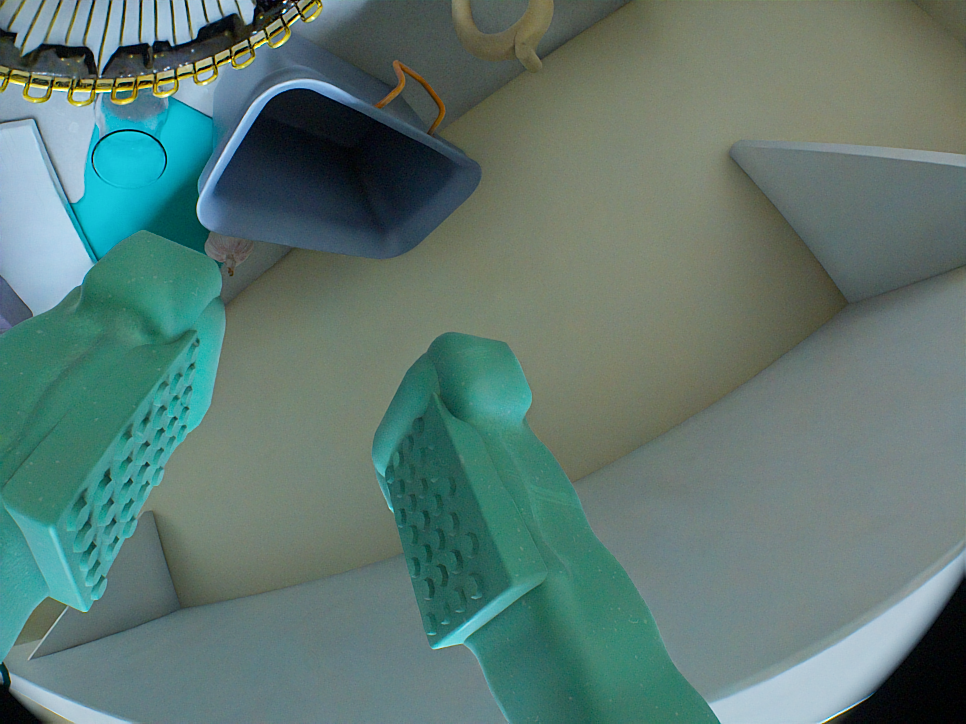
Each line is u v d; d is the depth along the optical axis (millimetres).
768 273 301
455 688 97
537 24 179
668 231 348
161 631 331
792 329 282
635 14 412
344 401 448
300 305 510
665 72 382
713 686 52
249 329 542
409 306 443
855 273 237
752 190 322
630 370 335
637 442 317
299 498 442
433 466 52
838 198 219
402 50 357
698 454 205
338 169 382
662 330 331
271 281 544
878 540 57
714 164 342
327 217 331
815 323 274
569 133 413
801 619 54
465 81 426
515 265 404
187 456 545
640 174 371
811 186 243
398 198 388
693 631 73
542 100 436
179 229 403
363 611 220
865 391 125
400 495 58
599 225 378
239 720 106
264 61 227
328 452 441
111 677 182
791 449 132
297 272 526
